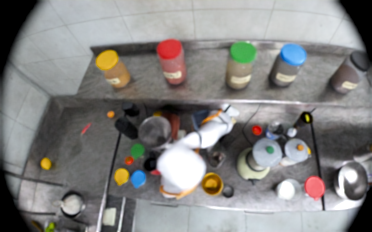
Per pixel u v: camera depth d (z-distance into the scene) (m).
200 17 0.638
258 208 0.963
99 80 0.759
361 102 0.569
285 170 1.033
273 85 0.644
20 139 1.064
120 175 1.078
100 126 1.320
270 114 1.201
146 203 1.834
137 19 0.665
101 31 0.727
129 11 0.633
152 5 0.606
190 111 1.284
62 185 1.139
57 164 1.225
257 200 0.983
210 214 1.720
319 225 1.527
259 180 0.952
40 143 1.219
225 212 1.711
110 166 1.174
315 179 0.908
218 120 0.646
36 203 1.109
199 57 0.744
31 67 0.985
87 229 0.995
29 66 0.975
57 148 1.284
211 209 1.739
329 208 0.900
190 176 0.372
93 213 1.050
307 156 0.929
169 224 1.721
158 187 1.081
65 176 1.178
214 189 1.018
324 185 0.960
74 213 1.005
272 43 0.693
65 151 1.264
